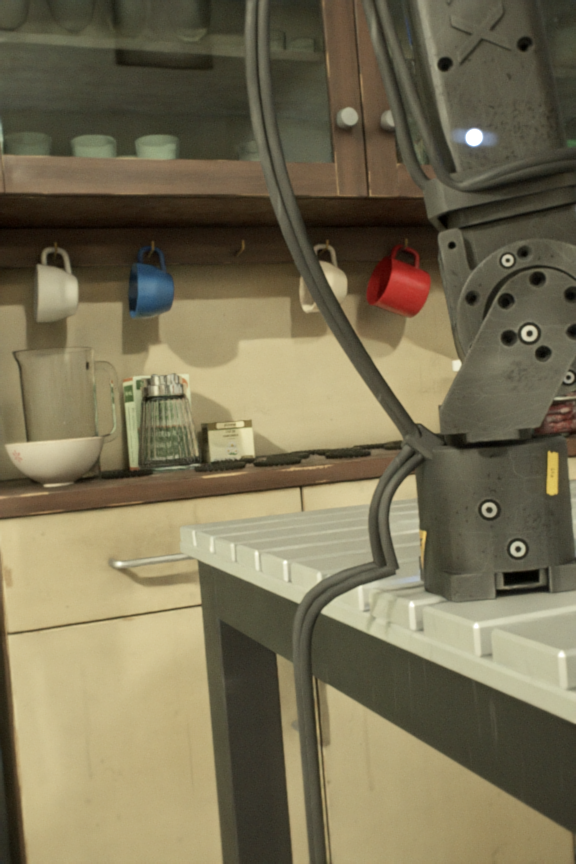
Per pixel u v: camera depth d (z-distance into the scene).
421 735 0.385
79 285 1.566
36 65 1.364
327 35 1.412
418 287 1.627
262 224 1.571
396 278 1.612
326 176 1.408
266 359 1.681
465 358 0.346
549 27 1.886
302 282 1.635
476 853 1.344
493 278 0.353
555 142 0.352
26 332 1.535
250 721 0.672
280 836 0.678
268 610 0.556
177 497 1.190
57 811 1.139
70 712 1.147
